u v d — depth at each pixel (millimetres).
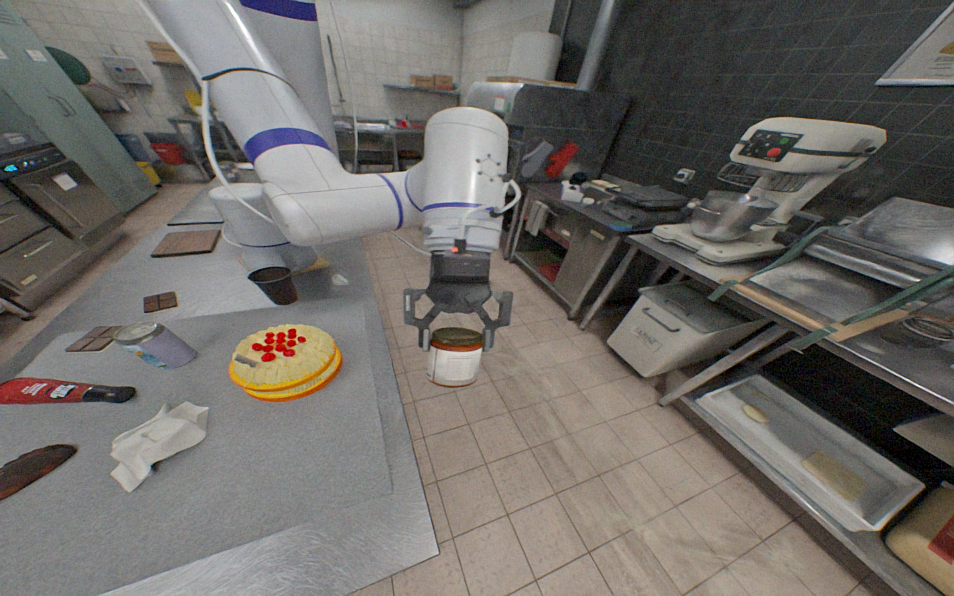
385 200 375
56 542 365
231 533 386
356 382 595
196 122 3248
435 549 392
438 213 324
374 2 3452
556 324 2028
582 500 1141
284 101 344
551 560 984
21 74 2171
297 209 321
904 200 912
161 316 709
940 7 943
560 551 1006
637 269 1877
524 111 1768
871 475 1133
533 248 2643
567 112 1859
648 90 1850
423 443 1273
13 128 2173
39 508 391
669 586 954
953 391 720
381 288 2212
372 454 482
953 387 732
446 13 3726
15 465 404
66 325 661
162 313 717
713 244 1250
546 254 2601
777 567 1018
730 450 1363
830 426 1240
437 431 1322
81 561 353
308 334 597
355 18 3502
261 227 774
